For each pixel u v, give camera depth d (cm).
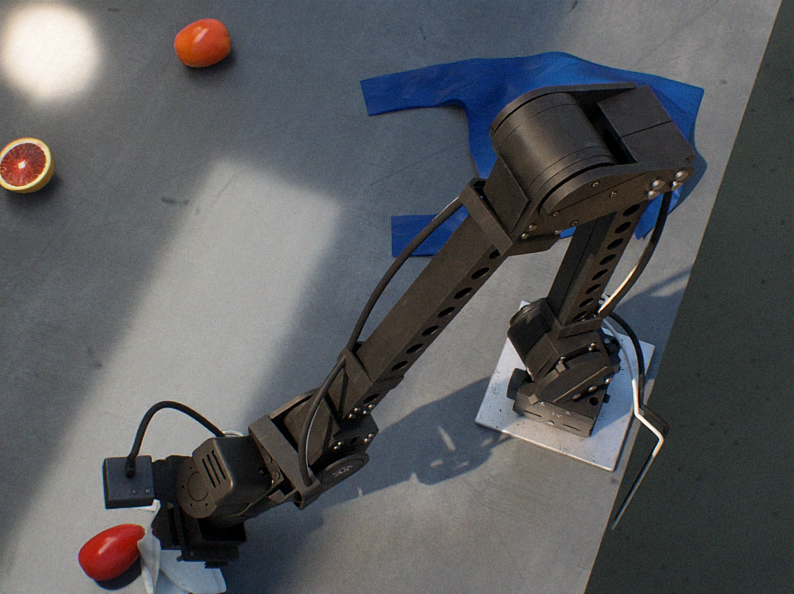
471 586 130.6
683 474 225.5
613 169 85.4
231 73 158.0
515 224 88.6
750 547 219.9
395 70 157.9
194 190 150.9
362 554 132.1
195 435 137.9
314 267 146.4
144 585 131.0
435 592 130.4
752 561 218.8
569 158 84.5
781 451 227.1
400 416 138.6
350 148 153.1
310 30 160.6
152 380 140.7
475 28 160.5
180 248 147.6
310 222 148.9
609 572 218.3
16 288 145.7
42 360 141.8
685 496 223.8
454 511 134.0
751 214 247.7
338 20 161.2
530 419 137.3
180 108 155.9
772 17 160.7
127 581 131.2
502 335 142.5
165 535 120.7
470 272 95.0
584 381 125.4
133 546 129.2
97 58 159.2
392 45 159.5
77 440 137.8
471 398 139.4
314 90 156.8
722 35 159.6
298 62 158.6
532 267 146.1
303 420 112.2
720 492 224.1
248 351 142.0
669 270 145.7
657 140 90.9
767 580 217.4
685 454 227.1
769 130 255.8
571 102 87.4
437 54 158.8
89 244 148.0
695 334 237.0
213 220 149.2
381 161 152.3
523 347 122.5
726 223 246.9
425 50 159.1
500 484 135.2
